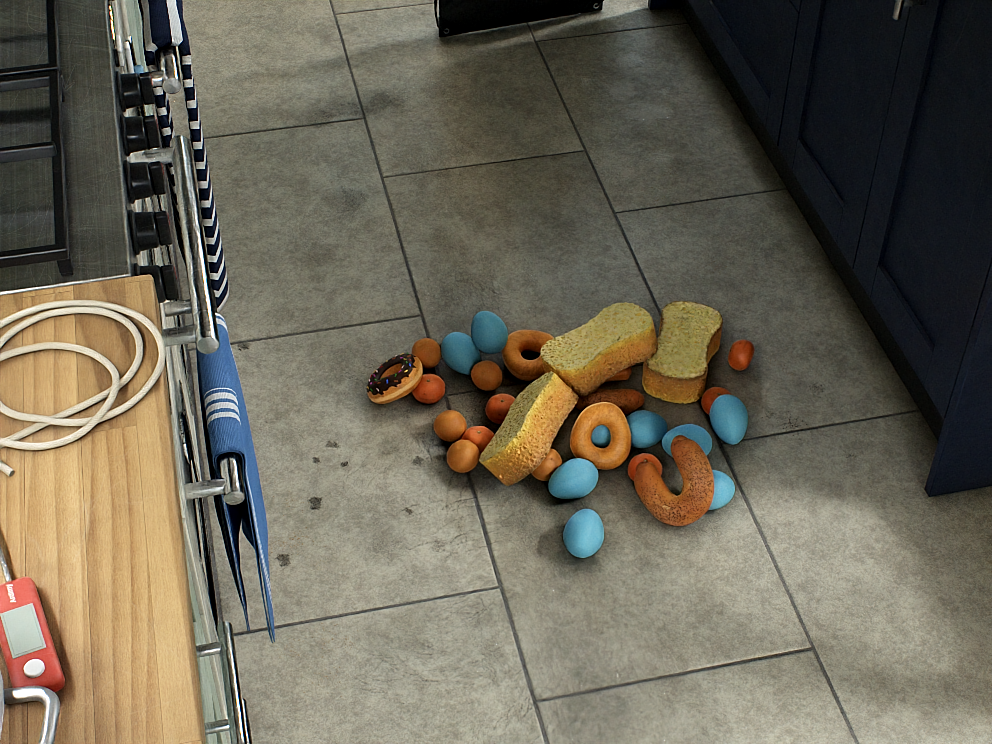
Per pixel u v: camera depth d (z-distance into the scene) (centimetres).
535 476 233.4
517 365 248.7
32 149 136.9
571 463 229.8
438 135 300.4
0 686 88.5
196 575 159.7
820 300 265.7
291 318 261.9
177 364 195.6
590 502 232.4
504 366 253.7
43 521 110.4
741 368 250.3
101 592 105.8
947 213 214.5
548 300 265.5
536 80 314.3
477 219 281.5
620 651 212.8
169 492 112.4
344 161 294.2
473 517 230.3
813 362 254.6
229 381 171.6
